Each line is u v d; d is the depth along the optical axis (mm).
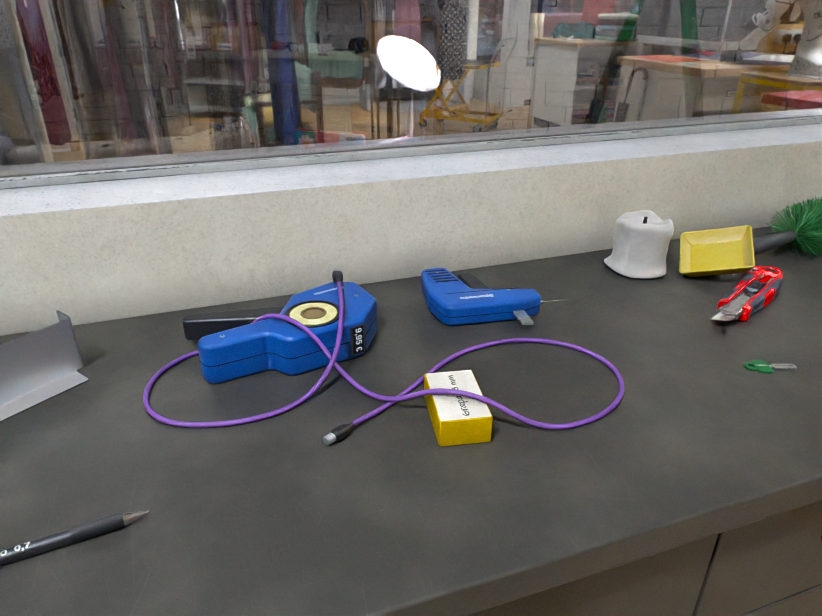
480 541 417
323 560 403
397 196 754
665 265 806
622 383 578
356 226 753
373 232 764
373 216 755
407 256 795
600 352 638
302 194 713
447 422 493
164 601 375
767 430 524
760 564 550
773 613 603
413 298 749
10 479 469
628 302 741
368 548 412
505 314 690
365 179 745
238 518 435
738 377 597
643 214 818
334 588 384
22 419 535
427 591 382
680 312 718
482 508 444
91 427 525
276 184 724
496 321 693
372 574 393
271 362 598
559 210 844
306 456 493
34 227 634
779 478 472
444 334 670
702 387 581
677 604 531
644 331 678
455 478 471
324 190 720
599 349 643
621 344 652
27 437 513
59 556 405
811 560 581
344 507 444
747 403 559
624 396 568
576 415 542
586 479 471
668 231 776
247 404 555
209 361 569
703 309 726
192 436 515
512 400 562
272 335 584
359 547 412
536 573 404
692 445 507
